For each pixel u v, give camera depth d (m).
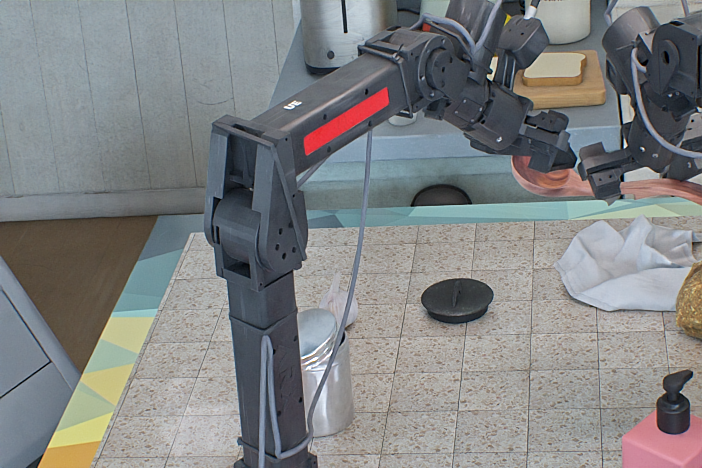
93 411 2.068
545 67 2.731
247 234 1.488
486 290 2.209
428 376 2.065
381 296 2.260
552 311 2.180
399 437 1.949
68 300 4.345
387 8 2.862
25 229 4.760
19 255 4.612
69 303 4.329
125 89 4.627
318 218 2.499
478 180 2.695
